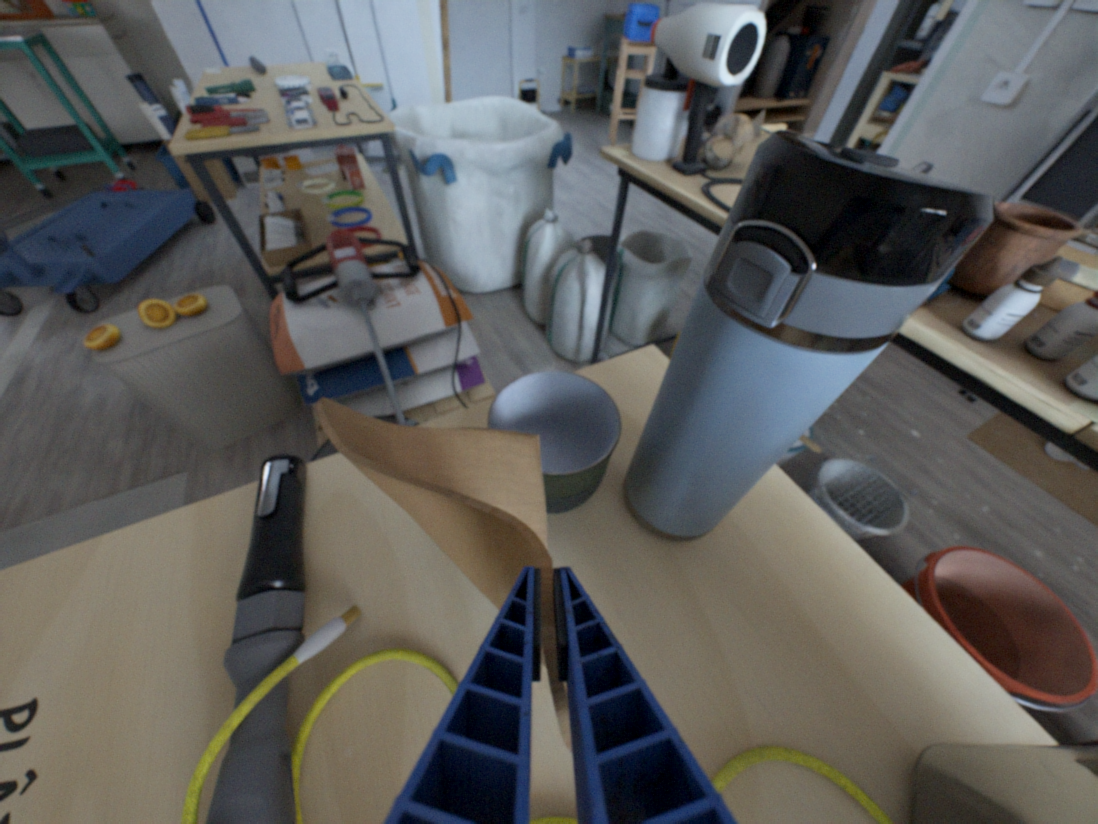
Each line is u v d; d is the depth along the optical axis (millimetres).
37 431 1262
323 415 196
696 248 2231
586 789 50
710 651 248
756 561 287
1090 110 1101
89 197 2055
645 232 1497
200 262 1983
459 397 1259
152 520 294
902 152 1584
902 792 206
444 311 1061
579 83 4320
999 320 414
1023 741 221
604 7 3923
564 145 1479
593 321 1394
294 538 263
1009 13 1226
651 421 240
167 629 246
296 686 230
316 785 202
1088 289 520
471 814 54
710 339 167
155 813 192
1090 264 570
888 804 203
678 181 741
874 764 213
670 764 55
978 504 1186
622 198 910
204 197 2433
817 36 3431
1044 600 799
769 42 3663
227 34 2141
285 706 208
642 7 2759
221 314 1054
